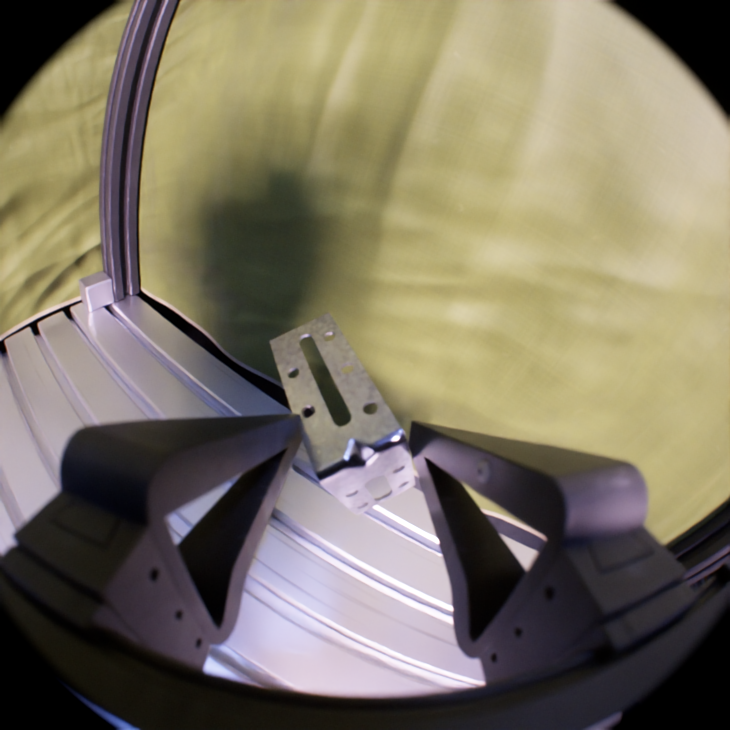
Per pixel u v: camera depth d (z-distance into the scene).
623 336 0.107
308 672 0.094
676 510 0.121
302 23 0.094
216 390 0.209
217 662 0.084
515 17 0.063
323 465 0.088
